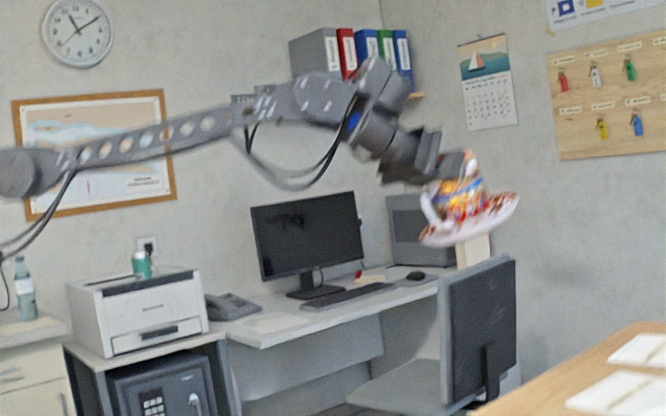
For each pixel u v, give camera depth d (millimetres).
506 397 958
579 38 2588
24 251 2398
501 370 2234
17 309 2315
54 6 2435
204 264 2862
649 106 2366
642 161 2446
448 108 3245
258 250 2725
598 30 2509
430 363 2557
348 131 868
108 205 2602
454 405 2115
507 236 3062
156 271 2588
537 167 2868
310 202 2881
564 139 2709
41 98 2442
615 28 2445
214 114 820
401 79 861
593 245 2686
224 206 2930
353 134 853
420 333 3008
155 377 2216
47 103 2456
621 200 2548
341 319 2406
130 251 2661
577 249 2755
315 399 3192
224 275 2919
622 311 2606
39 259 2432
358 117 862
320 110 834
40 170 773
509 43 2882
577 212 2730
